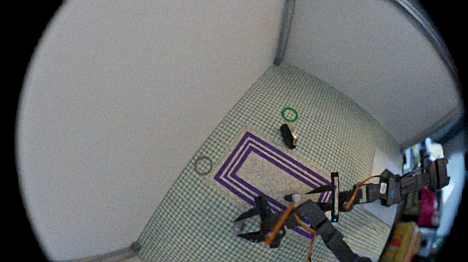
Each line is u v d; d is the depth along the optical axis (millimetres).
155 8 109
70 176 94
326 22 369
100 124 140
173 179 458
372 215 364
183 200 446
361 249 307
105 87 122
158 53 176
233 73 436
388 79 339
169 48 189
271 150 507
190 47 228
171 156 384
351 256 173
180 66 240
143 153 271
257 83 650
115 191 218
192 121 393
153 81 204
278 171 476
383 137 512
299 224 260
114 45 98
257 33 392
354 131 532
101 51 84
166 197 449
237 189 456
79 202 114
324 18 357
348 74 513
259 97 613
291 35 546
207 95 386
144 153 274
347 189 431
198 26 204
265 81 656
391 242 643
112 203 214
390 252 542
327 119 560
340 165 473
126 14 79
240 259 358
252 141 524
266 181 464
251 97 614
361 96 545
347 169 464
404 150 431
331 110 580
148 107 227
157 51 172
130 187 266
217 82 391
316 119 561
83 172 124
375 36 247
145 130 248
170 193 456
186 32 193
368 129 534
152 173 333
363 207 382
